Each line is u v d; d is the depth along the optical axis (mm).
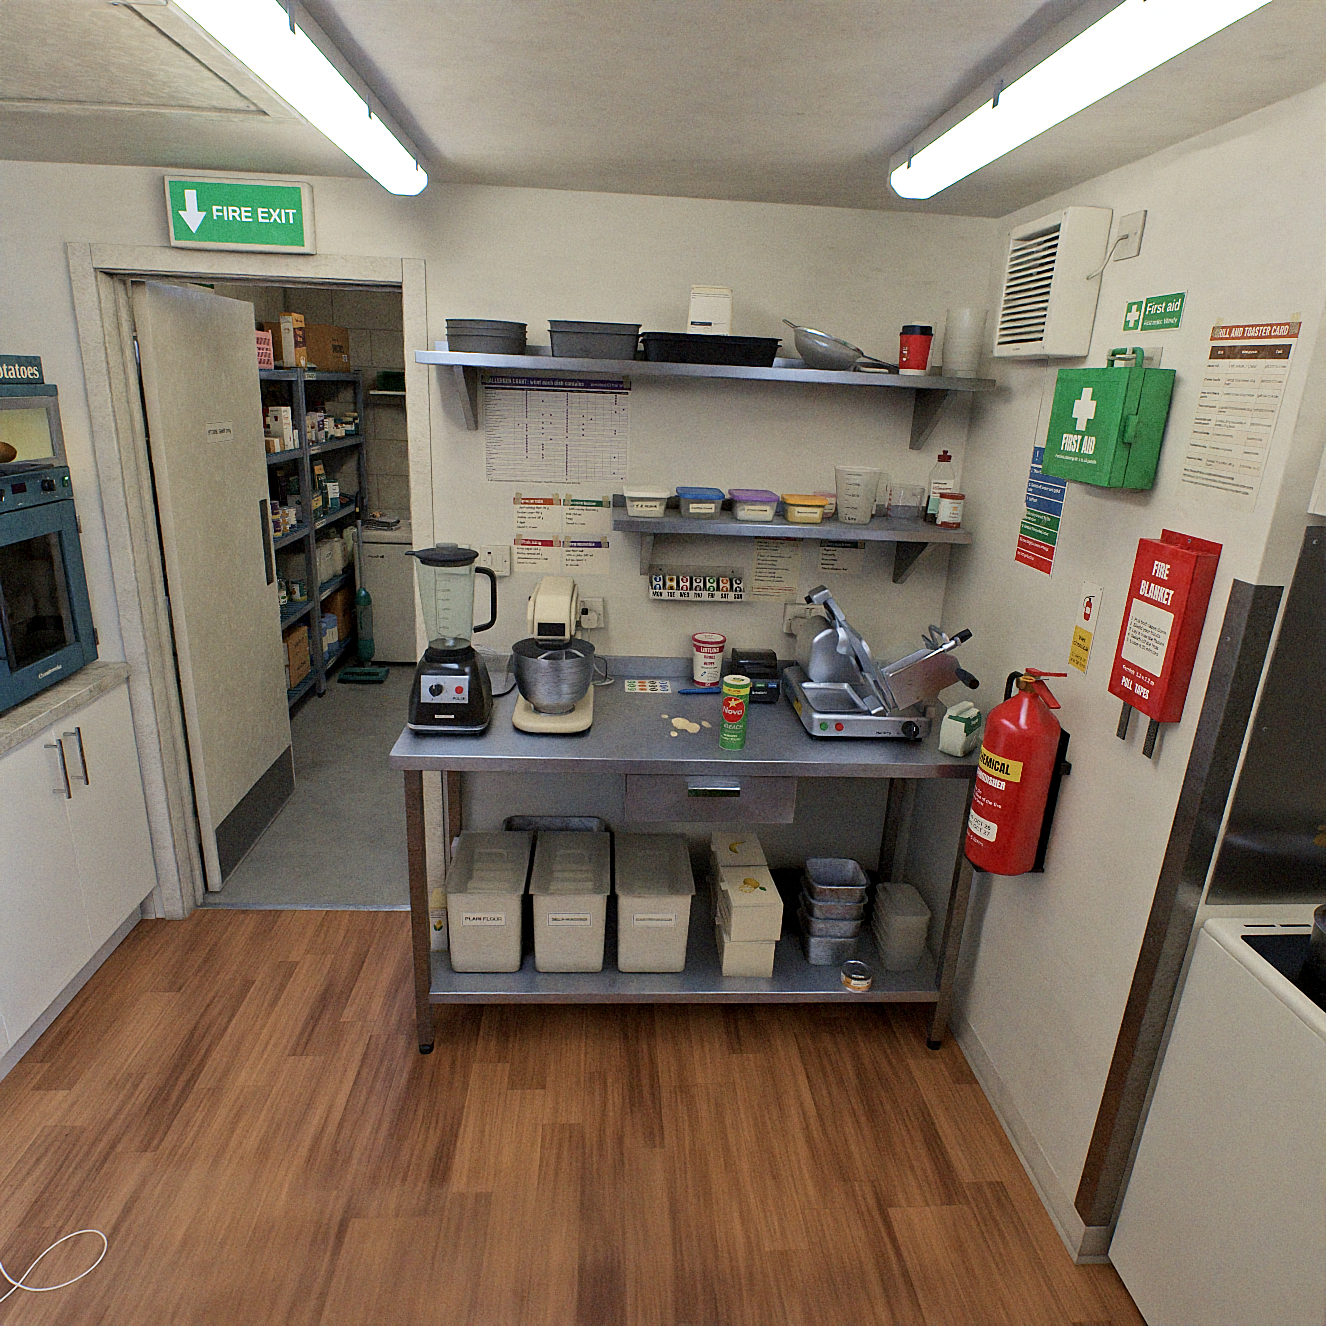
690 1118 2187
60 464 2323
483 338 2158
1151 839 1654
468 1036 2425
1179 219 1609
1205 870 1565
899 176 1749
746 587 2651
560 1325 1684
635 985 2364
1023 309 2012
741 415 2494
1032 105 1229
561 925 2347
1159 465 1657
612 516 2411
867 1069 2373
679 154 1887
